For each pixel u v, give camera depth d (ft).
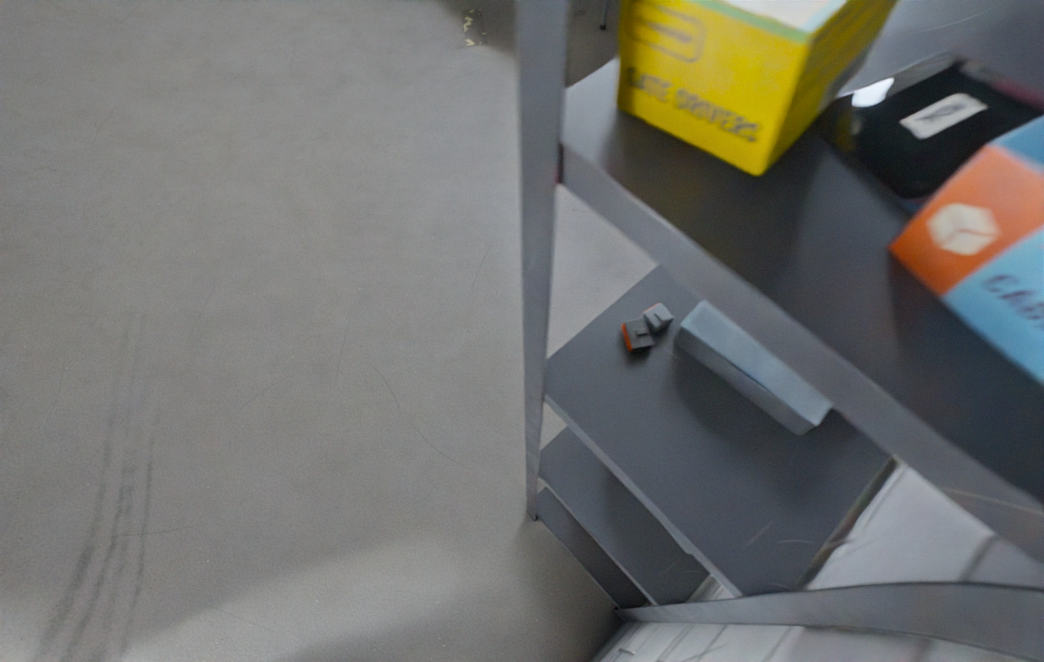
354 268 6.313
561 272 6.341
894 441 0.849
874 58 1.178
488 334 5.934
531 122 1.054
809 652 1.515
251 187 6.872
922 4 1.262
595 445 2.109
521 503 5.093
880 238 0.941
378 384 5.634
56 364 5.680
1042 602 0.832
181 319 5.955
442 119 7.509
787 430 2.137
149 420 5.404
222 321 5.952
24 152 7.030
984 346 0.844
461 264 6.369
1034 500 0.736
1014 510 0.765
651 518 3.322
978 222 0.783
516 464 5.264
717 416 2.159
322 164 7.075
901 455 0.856
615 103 1.080
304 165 7.062
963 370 0.823
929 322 0.863
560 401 2.176
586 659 4.504
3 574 4.808
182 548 4.849
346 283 6.214
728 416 2.160
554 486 3.402
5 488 5.116
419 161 7.130
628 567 3.190
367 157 7.146
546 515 4.669
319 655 4.478
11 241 6.393
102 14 8.360
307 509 5.034
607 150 1.029
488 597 4.715
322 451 5.293
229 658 4.463
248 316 5.988
